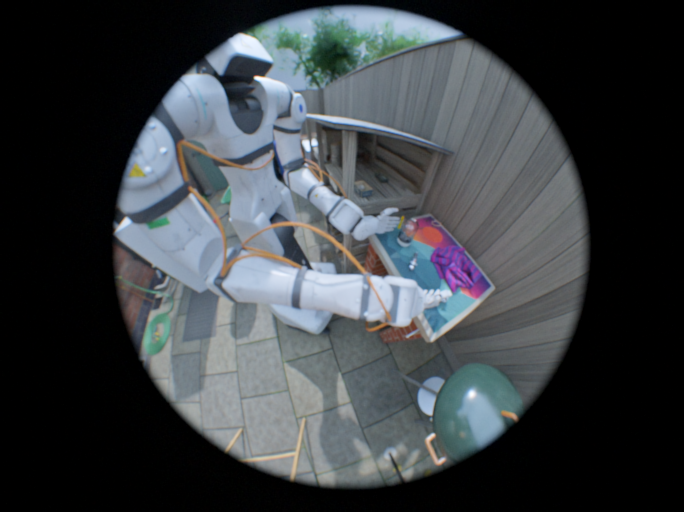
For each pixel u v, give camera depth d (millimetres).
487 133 396
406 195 804
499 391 283
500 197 447
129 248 789
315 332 870
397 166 998
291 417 680
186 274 1005
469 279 550
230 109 170
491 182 465
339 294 242
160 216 109
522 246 399
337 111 1828
